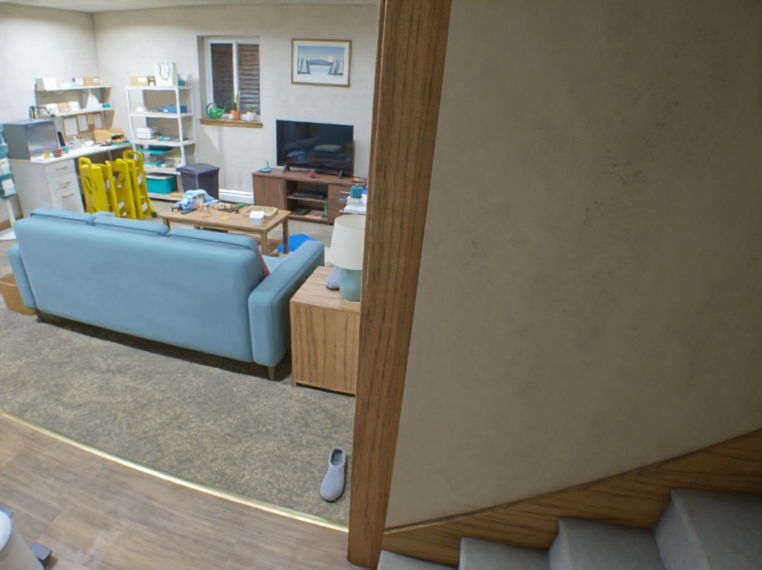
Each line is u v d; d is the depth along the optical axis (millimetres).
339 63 4452
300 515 1616
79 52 4696
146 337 2371
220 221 3509
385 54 713
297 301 2072
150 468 1736
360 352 1014
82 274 2265
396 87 734
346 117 4704
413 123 755
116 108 5244
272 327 2130
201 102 4996
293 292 2317
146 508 1560
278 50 4526
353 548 1404
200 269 2057
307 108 4749
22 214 4366
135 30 4731
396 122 761
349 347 2126
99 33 4832
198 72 4816
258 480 1752
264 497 1678
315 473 1815
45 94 4366
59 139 4601
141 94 5086
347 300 2115
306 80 4603
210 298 2123
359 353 1016
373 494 1240
